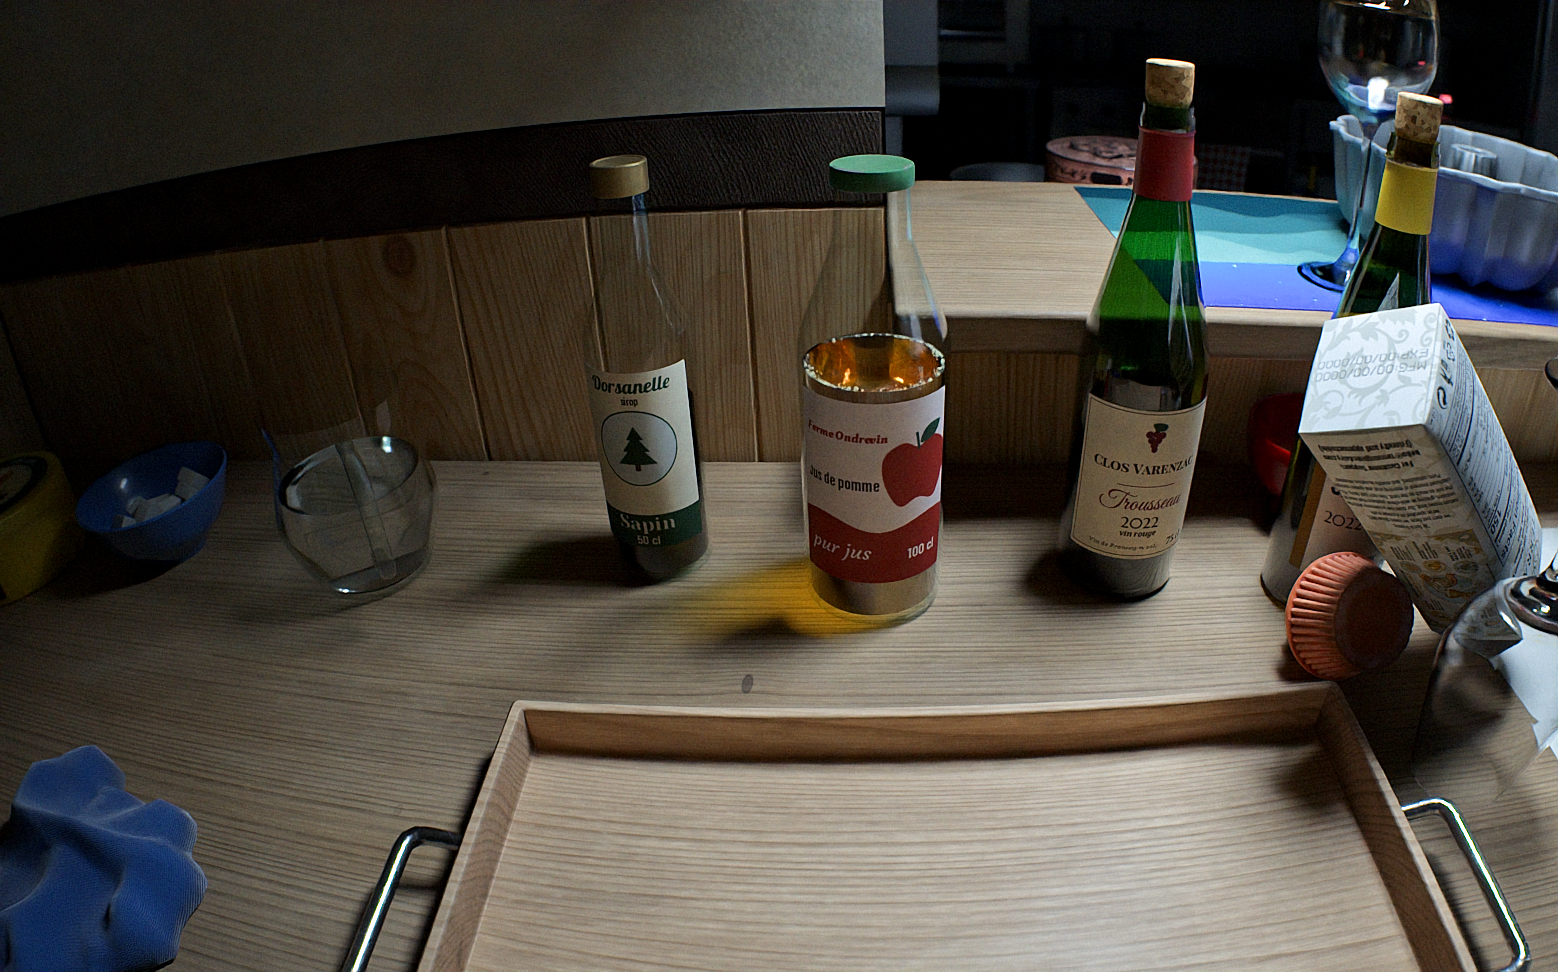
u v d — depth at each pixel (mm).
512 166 635
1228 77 2845
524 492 706
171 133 634
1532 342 514
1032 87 2937
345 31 589
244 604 589
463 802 441
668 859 404
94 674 518
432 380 730
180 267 696
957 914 368
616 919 374
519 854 406
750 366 699
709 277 666
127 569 628
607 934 367
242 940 356
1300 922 336
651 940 364
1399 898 329
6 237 693
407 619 574
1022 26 2899
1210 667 495
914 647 534
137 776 442
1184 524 622
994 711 438
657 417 541
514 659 539
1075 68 3315
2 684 502
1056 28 3171
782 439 727
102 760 418
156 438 792
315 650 546
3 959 299
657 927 370
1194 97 2824
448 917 344
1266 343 543
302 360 732
